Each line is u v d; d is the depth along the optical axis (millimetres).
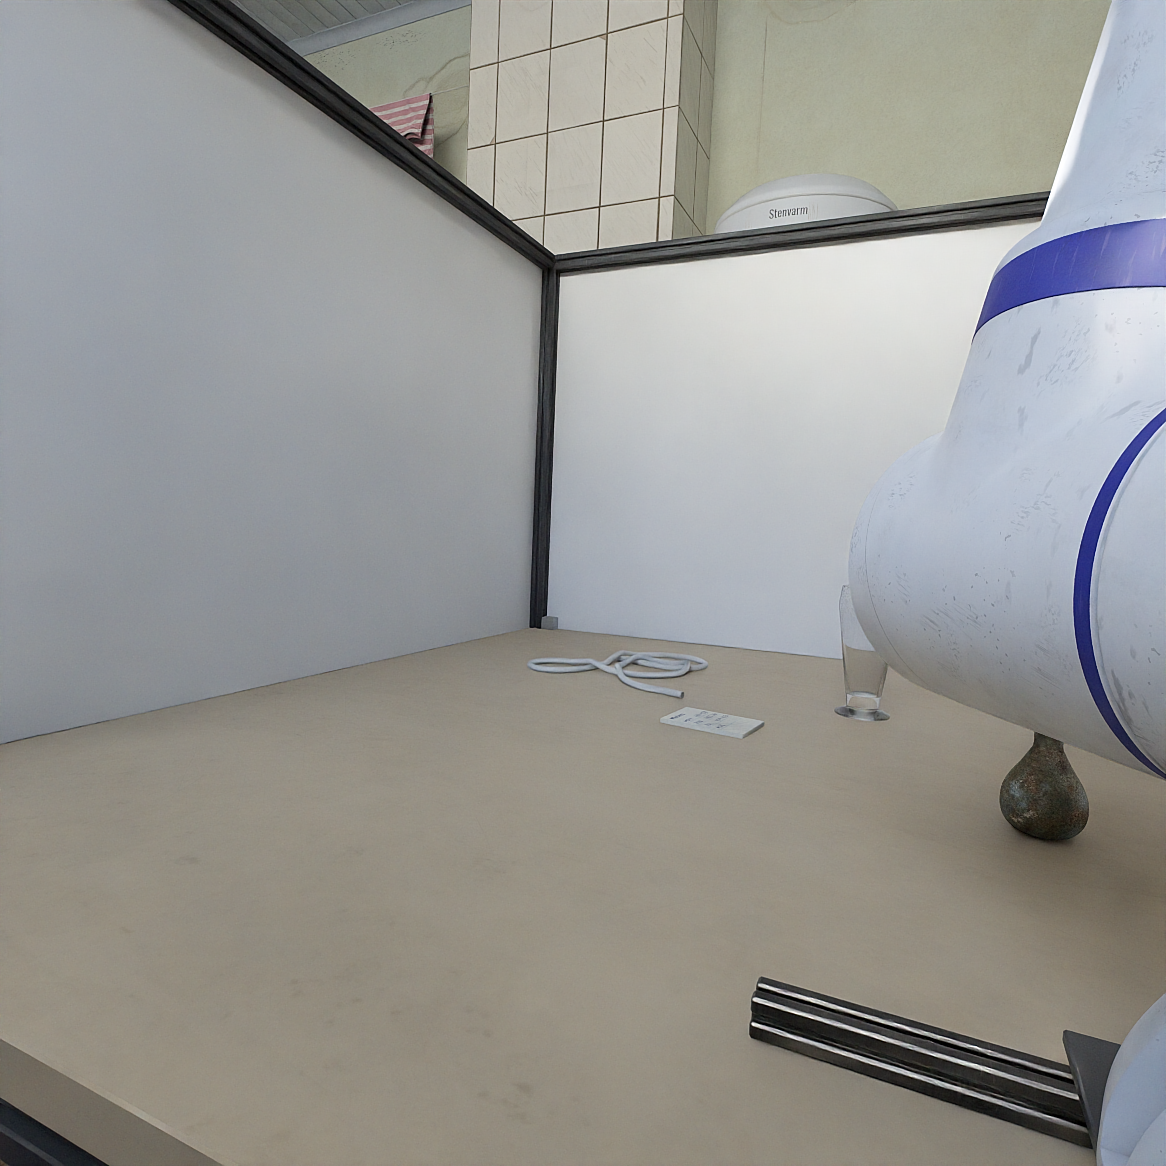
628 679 1087
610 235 1822
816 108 1866
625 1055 324
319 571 1064
